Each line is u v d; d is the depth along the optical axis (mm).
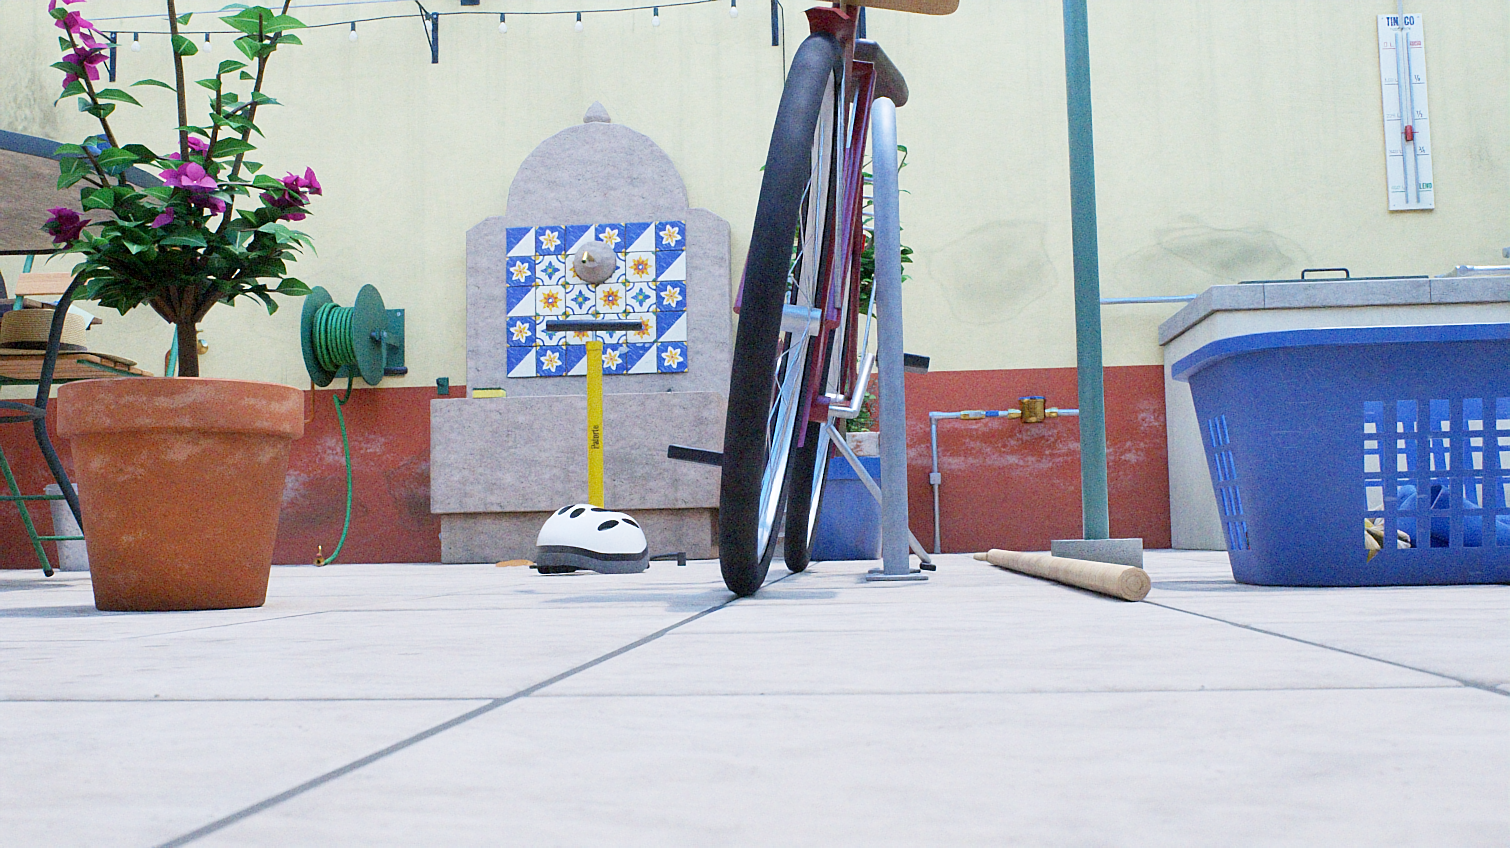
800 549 2555
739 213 5031
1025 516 4861
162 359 5181
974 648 830
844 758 430
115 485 1494
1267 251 4858
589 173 4988
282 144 5203
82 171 1519
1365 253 4828
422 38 5186
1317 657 721
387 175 5158
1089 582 1503
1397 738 447
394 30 5198
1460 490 1500
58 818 359
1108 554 2310
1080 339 2400
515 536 4516
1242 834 311
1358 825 318
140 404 1475
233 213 5199
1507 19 4845
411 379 5091
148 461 1489
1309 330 1488
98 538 1512
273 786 403
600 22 5131
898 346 2124
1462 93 4839
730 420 1403
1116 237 4907
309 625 1209
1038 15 4991
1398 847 295
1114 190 4920
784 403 1958
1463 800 344
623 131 4988
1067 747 443
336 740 497
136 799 385
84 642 1042
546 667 755
